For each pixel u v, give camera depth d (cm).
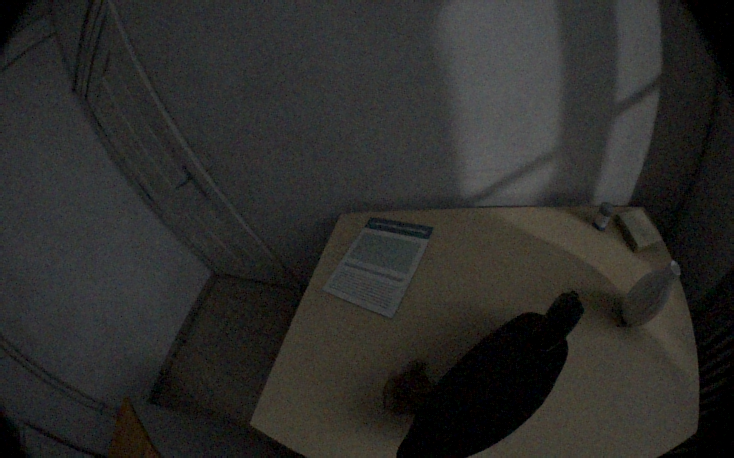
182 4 31.8
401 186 68.9
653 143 22.8
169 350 145.1
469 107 44.6
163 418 50.5
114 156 104.6
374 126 56.4
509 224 52.8
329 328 50.8
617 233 35.2
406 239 61.5
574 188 47.0
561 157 43.1
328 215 89.3
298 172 76.4
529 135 43.4
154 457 25.8
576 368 24.3
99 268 97.8
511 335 28.1
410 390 35.5
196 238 163.0
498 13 25.8
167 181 109.3
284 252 124.6
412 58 40.2
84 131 76.3
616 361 19.7
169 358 142.5
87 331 77.9
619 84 21.2
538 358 23.3
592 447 11.8
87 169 85.6
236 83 54.1
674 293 15.8
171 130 71.3
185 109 64.8
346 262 63.0
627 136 27.9
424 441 20.5
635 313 19.1
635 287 20.9
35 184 42.2
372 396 36.9
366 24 36.5
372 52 41.5
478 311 41.6
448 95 44.3
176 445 38.7
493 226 54.4
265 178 83.2
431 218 64.2
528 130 42.6
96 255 96.2
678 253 25.3
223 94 57.8
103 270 101.0
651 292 15.8
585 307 30.6
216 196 99.9
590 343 25.6
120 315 109.3
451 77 40.8
